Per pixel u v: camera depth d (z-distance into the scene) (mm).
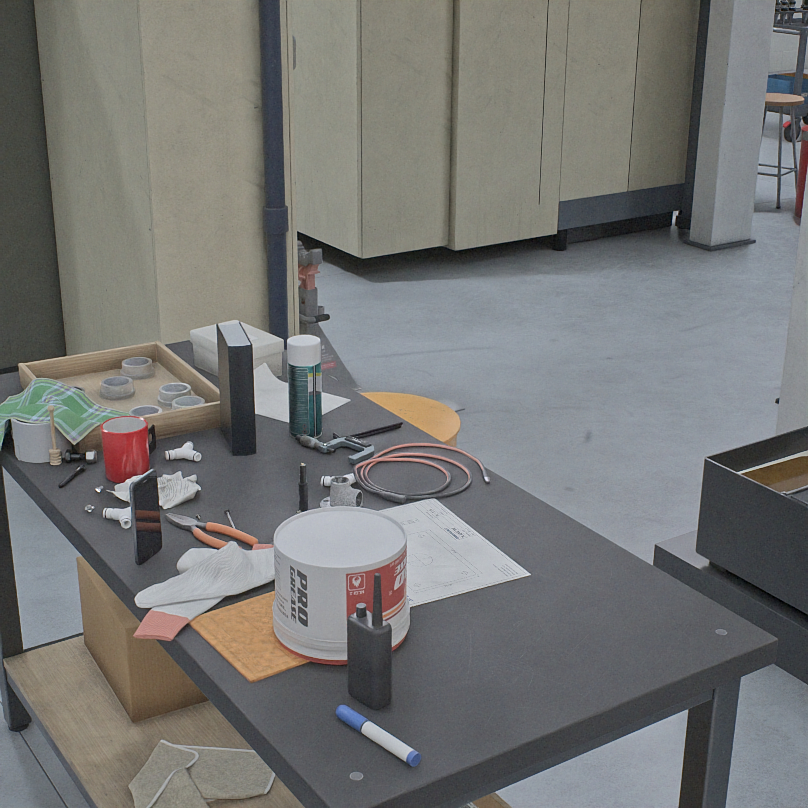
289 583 1721
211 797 2433
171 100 3943
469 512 2166
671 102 6975
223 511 2163
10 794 2762
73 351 4955
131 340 4402
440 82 6202
